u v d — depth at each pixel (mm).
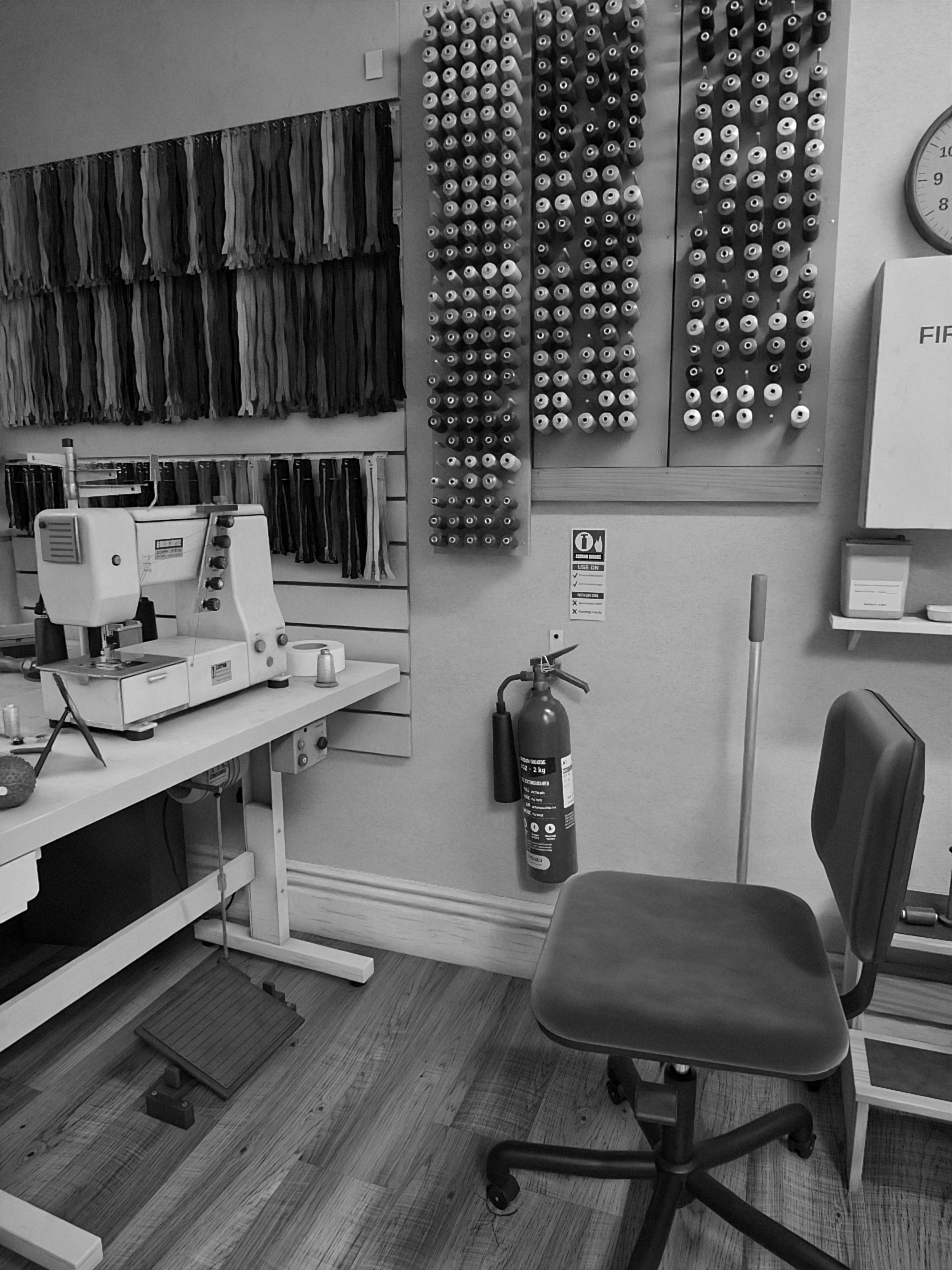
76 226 2031
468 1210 1378
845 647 1671
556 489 1800
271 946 2084
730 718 1775
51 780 1200
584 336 1726
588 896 1389
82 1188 1419
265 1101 1628
